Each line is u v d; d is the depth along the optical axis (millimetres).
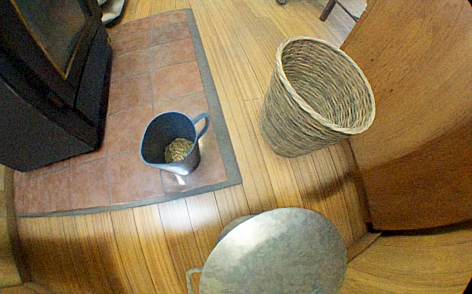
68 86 286
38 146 292
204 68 606
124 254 382
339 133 281
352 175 509
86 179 433
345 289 239
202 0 822
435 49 116
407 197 265
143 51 622
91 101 427
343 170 518
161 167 335
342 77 386
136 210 433
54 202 385
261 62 647
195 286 372
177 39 654
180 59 611
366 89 320
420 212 213
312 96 515
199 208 452
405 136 269
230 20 743
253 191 478
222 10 780
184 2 804
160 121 364
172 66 597
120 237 399
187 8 762
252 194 475
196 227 434
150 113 525
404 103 255
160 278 370
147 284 357
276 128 410
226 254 199
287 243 201
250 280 180
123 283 344
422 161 219
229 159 498
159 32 670
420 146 224
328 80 433
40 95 209
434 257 97
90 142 418
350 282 253
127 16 748
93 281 323
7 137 182
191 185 462
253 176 493
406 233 271
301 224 216
